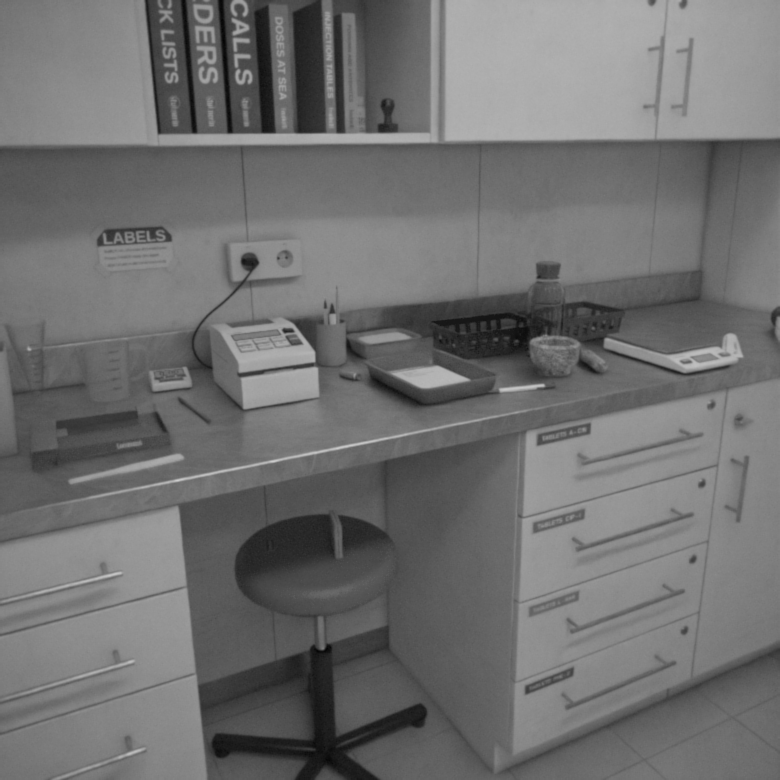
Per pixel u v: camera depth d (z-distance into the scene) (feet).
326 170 5.644
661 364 5.359
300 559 5.102
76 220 4.961
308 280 5.806
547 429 4.717
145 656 3.867
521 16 4.878
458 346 5.606
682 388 5.130
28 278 4.921
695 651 6.061
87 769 3.733
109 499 3.533
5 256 4.828
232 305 5.585
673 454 5.319
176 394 4.954
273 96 4.479
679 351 5.424
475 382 4.757
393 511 6.548
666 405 5.155
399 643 6.872
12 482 3.656
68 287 5.044
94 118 3.916
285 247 5.521
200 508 5.890
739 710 6.265
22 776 3.733
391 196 5.939
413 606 6.470
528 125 5.114
